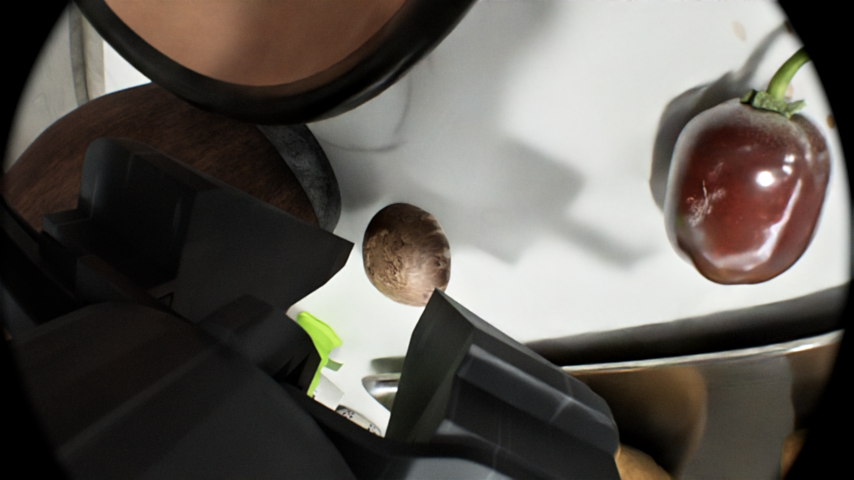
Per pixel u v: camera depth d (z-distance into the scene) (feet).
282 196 0.482
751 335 0.410
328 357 1.194
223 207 0.224
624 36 0.285
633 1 0.264
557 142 0.378
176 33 0.283
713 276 0.273
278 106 0.234
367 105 0.465
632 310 0.482
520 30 0.322
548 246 0.479
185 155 0.391
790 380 0.403
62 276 0.201
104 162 0.207
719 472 0.619
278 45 0.263
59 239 0.198
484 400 0.180
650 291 0.446
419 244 0.475
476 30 0.340
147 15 0.280
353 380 1.376
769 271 0.246
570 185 0.405
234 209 0.234
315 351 0.186
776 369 0.405
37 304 0.189
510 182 0.441
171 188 0.200
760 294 0.370
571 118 0.355
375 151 0.514
